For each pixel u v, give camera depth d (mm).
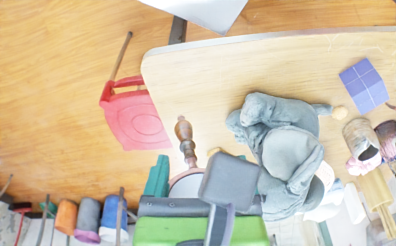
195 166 283
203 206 187
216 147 589
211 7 434
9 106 1144
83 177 1844
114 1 942
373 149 602
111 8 961
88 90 1249
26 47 929
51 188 1905
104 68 1177
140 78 830
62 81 1155
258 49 414
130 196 2179
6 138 1326
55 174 1753
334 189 800
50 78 1114
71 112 1328
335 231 2148
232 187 113
